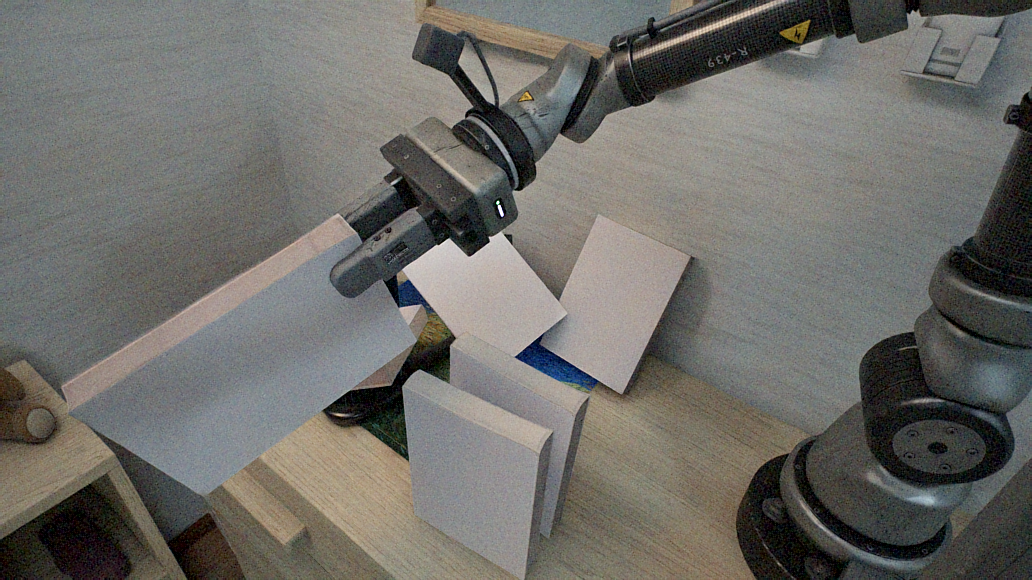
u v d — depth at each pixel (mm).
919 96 503
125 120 934
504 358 512
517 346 731
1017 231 350
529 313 736
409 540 576
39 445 814
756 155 608
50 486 766
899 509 456
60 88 851
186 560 1381
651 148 676
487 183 383
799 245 624
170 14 925
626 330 720
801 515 514
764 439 696
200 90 1007
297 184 1200
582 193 767
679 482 643
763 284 670
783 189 607
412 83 864
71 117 876
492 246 746
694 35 375
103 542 965
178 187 1043
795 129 574
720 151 629
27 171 859
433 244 411
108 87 898
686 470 655
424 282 741
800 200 602
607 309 733
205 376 373
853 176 562
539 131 419
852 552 484
